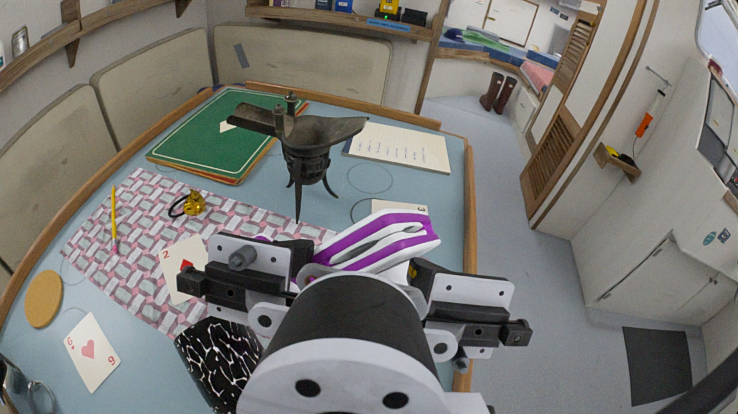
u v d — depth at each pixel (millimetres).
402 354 61
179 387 216
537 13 2478
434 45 987
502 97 2415
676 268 785
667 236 731
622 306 1048
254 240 136
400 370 55
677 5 447
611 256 1058
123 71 709
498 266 1269
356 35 997
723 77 463
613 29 846
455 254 384
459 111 2412
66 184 602
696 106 569
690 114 613
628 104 859
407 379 54
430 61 1036
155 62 837
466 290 131
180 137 472
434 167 506
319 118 356
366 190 450
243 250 121
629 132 934
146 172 412
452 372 270
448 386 259
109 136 748
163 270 299
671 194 730
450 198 464
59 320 211
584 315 1107
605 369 901
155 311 263
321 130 358
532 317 1090
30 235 470
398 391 55
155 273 295
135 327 245
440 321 123
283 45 1048
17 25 220
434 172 506
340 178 462
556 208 1340
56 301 221
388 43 983
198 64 1077
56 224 288
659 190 808
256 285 124
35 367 151
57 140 528
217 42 1089
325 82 1127
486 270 1246
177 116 530
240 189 416
